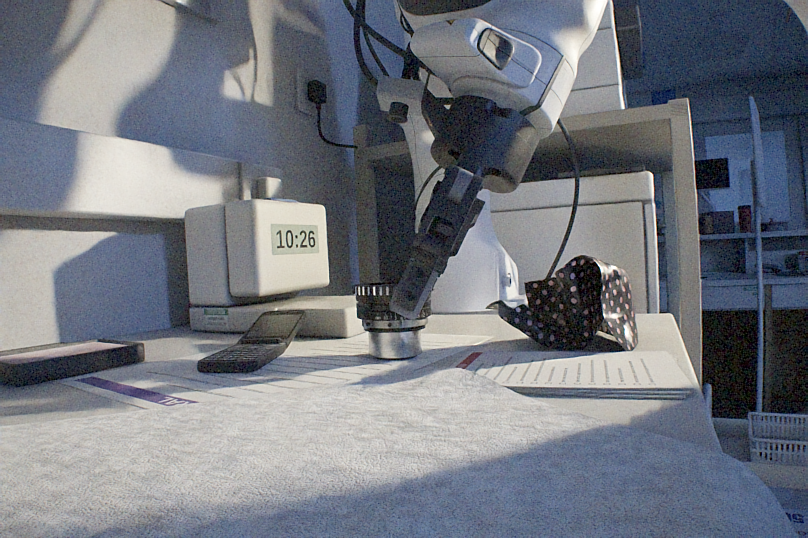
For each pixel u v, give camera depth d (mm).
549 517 130
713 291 2456
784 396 2732
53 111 517
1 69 463
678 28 3417
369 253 967
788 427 1067
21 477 159
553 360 325
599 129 784
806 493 1666
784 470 882
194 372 352
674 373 266
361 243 974
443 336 484
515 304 696
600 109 823
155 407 263
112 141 535
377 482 160
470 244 699
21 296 483
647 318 524
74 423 225
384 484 158
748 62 4014
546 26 358
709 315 2937
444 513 136
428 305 379
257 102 825
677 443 172
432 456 180
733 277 2594
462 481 157
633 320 372
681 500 128
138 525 130
